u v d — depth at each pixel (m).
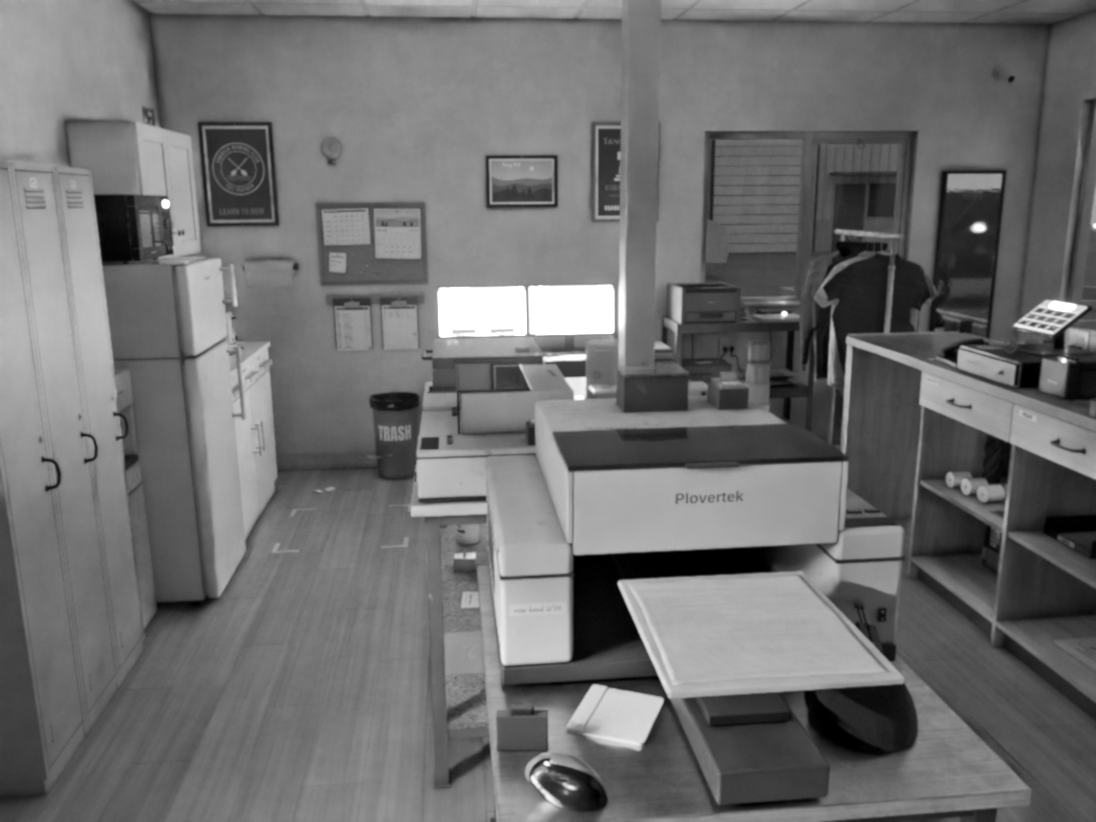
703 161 5.793
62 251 2.905
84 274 3.073
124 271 3.589
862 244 5.130
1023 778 2.731
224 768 2.812
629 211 2.269
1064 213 5.753
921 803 1.467
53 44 3.963
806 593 1.662
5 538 2.510
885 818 1.508
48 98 3.896
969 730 1.649
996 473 3.981
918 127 5.886
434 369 3.664
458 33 5.475
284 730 3.012
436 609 2.591
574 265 5.856
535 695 1.778
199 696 3.225
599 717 1.687
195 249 4.983
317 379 5.849
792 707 1.728
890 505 4.926
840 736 1.602
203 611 3.898
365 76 5.475
